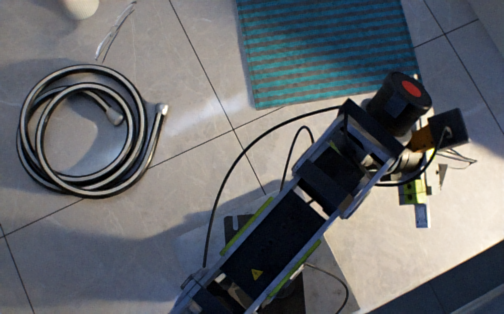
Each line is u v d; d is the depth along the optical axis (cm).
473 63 118.9
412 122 69.6
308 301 106.3
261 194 112.4
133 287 108.3
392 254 109.6
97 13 121.7
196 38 120.2
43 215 111.5
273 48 119.1
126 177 113.3
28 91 117.6
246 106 116.6
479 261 179.6
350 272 108.9
